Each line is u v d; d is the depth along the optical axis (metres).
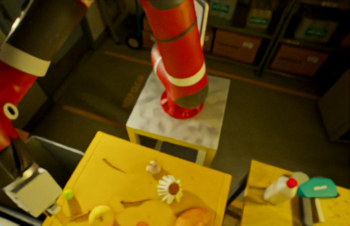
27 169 0.422
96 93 2.438
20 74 0.480
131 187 0.880
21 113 2.002
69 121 2.240
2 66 0.469
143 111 1.070
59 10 0.444
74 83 2.519
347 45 2.049
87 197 0.859
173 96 0.697
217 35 2.405
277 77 2.562
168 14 0.421
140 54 2.780
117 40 2.829
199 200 0.852
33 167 0.433
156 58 0.757
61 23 0.458
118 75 2.585
